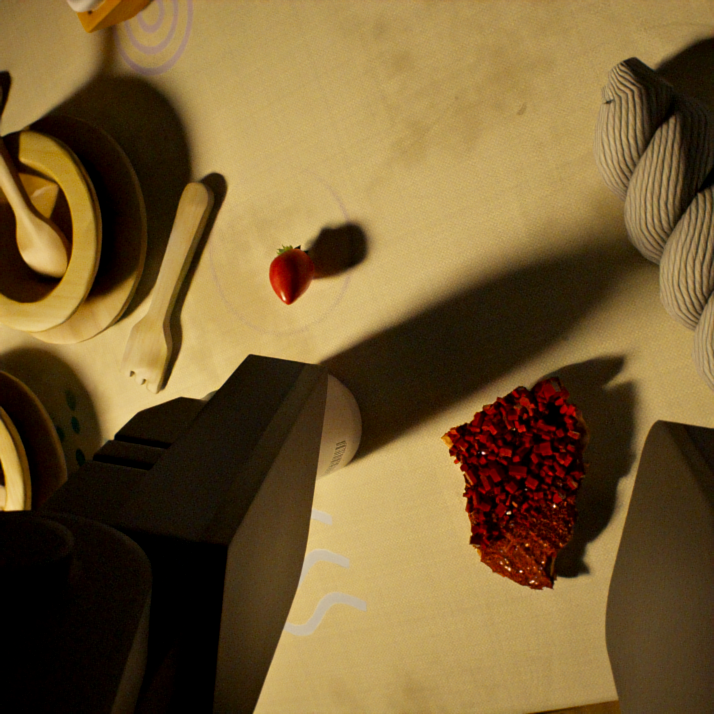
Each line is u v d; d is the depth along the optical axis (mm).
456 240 433
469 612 449
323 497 483
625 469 406
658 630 68
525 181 415
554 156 407
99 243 495
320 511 484
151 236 521
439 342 443
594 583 417
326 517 482
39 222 523
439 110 431
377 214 452
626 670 75
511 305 424
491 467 416
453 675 456
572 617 424
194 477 55
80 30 532
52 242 526
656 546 72
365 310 460
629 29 386
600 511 413
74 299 506
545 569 419
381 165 448
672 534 69
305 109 465
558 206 409
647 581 73
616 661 78
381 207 450
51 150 502
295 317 480
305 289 458
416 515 457
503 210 421
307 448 76
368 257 456
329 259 467
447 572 452
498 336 428
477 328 433
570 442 401
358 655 482
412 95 437
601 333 405
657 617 69
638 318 397
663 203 343
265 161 480
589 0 393
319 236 469
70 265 504
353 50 449
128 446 68
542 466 407
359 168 454
